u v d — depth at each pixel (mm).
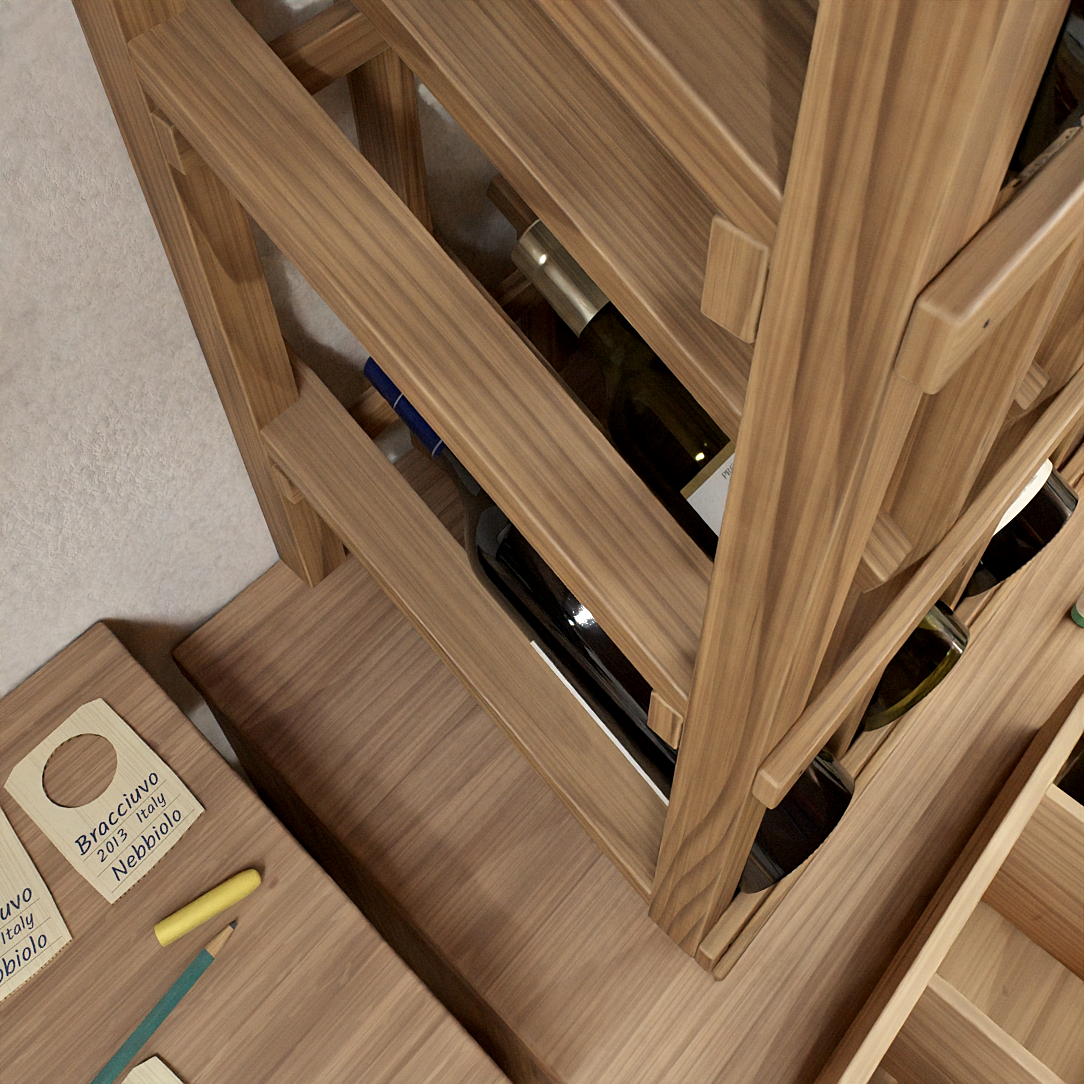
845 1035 497
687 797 407
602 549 367
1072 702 482
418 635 627
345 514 531
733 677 323
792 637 286
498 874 552
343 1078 447
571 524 366
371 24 431
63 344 461
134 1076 447
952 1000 403
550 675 537
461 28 413
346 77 501
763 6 212
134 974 470
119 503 536
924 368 198
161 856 496
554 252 558
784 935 534
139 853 497
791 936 534
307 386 545
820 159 187
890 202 182
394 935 688
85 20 383
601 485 374
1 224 411
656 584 369
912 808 568
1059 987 512
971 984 513
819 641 311
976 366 334
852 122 178
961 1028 409
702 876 447
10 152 399
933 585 386
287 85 384
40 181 414
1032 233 198
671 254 410
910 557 410
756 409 240
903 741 588
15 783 516
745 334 228
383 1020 459
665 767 494
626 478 377
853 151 181
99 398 491
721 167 206
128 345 488
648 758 498
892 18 162
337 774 582
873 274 194
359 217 377
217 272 457
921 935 447
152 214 453
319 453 536
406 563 533
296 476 531
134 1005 463
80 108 410
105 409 497
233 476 591
